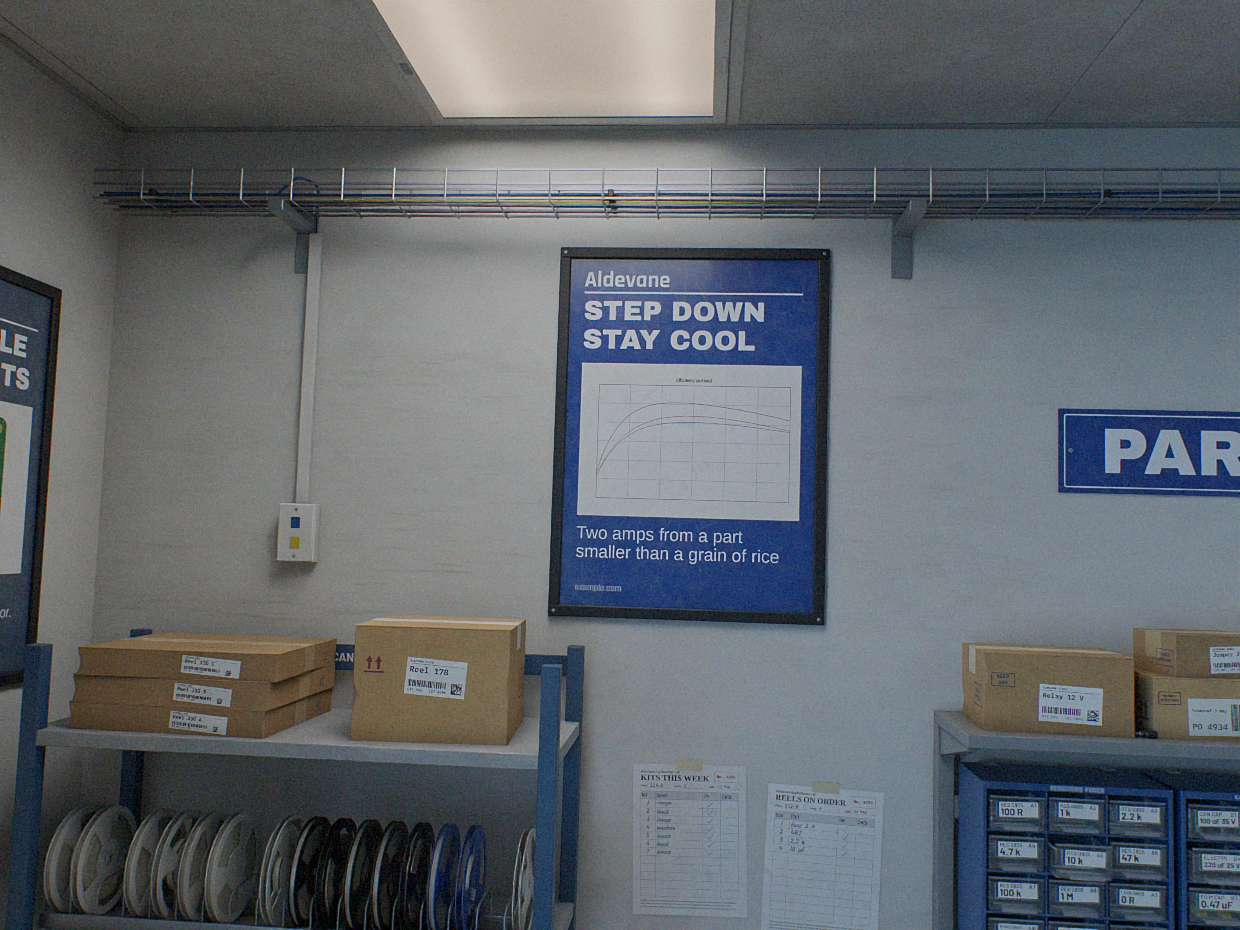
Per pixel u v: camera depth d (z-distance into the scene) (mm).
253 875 1755
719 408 1979
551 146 2051
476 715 1673
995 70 1751
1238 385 1906
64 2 1618
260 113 2024
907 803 1899
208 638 1890
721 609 1950
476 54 1743
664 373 1993
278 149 2099
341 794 1987
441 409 2029
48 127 1883
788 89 1848
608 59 1747
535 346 2023
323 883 1635
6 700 1807
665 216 1983
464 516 2009
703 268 2003
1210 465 1895
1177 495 1900
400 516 2020
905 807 1898
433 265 2053
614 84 1841
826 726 1921
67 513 1967
